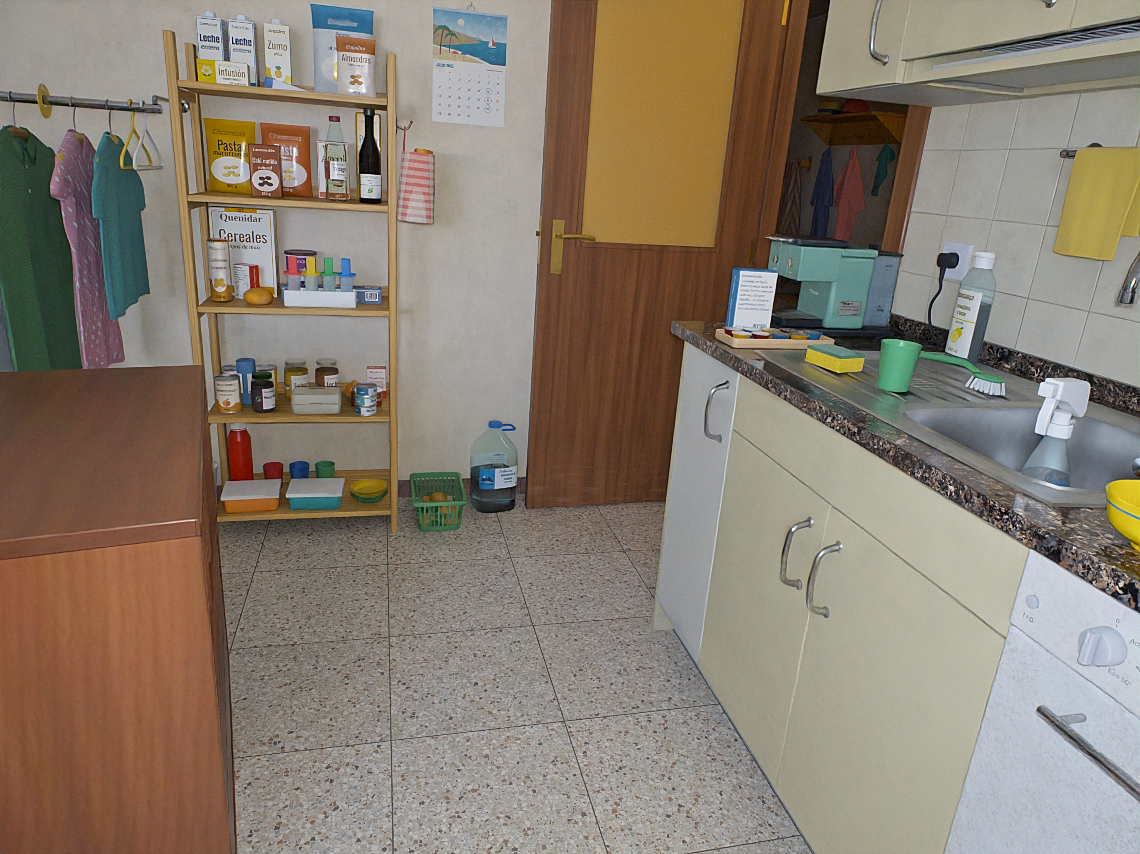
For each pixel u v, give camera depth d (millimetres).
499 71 2513
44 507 972
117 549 943
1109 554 783
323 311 2334
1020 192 1617
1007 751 926
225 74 2114
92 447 1171
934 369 1582
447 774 1611
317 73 2309
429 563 2451
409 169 2216
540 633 2124
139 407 1361
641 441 2920
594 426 2845
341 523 2674
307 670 1902
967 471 992
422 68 2461
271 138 2338
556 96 2428
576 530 2751
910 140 1930
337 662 1941
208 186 2399
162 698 1028
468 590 2312
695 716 1840
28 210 2043
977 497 928
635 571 2495
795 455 1412
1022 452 1328
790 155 6087
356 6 2361
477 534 2667
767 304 1762
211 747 1081
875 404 1264
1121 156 1319
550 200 2529
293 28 2340
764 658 1537
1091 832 817
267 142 2342
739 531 1639
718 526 1741
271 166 2237
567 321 2682
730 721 1833
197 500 1023
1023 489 934
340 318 2653
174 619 1001
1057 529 834
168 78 2044
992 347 1673
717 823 1538
